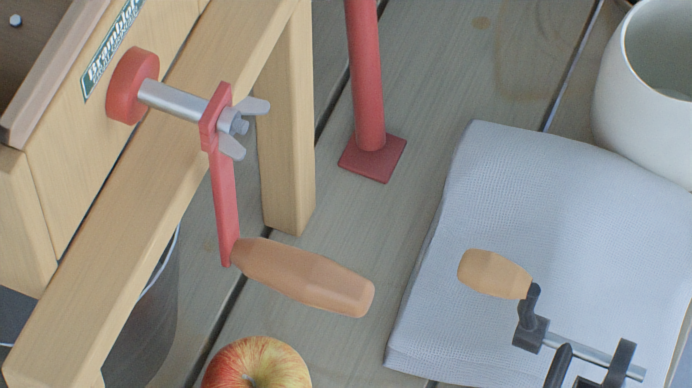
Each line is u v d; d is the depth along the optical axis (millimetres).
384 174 1285
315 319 1233
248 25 996
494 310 1192
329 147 1302
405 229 1268
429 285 1221
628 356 983
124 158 953
